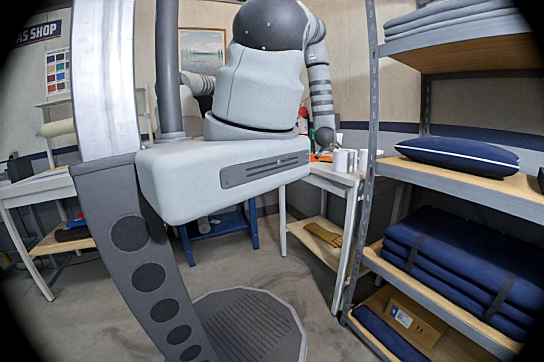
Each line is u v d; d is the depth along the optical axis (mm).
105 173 223
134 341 754
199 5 1375
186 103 521
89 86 191
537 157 375
